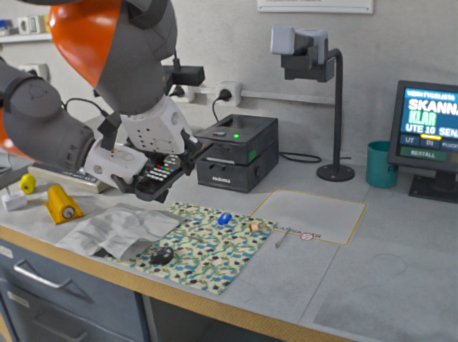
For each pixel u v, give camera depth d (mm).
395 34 1026
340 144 1205
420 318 640
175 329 947
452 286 701
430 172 1098
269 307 693
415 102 956
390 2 1002
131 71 573
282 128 1271
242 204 1019
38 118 780
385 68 1070
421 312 652
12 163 1335
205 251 847
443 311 648
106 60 545
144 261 823
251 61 1236
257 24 1185
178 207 1017
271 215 965
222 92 1271
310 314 671
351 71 1114
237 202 1029
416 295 690
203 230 917
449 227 872
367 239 855
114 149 865
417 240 838
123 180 824
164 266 806
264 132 1095
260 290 734
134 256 840
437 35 979
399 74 1058
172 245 871
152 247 867
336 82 1043
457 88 918
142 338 884
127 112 645
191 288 747
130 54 549
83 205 1049
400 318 645
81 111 1635
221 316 721
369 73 1094
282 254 827
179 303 759
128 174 824
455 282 710
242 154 1023
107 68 557
